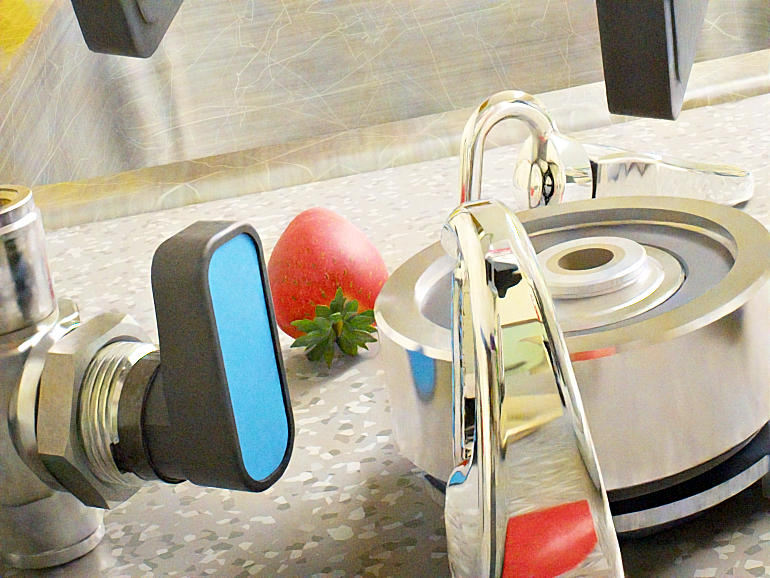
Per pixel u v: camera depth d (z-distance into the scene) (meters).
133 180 0.465
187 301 0.228
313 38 0.942
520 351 0.143
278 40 0.940
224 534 0.259
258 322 0.238
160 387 0.238
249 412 0.234
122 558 0.256
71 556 0.257
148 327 0.357
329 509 0.262
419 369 0.230
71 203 0.446
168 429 0.235
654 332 0.220
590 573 0.148
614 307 0.236
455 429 0.164
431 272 0.258
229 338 0.231
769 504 0.239
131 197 0.444
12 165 0.620
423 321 0.238
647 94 0.100
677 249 0.254
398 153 0.446
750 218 0.253
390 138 0.463
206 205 0.439
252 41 0.940
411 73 0.947
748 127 0.423
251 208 0.430
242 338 0.234
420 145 0.448
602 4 0.097
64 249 0.421
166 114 0.934
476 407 0.145
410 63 0.946
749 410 0.228
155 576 0.249
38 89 0.705
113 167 0.857
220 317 0.230
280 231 0.408
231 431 0.230
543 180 0.351
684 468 0.222
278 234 0.406
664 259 0.250
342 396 0.305
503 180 0.417
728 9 0.945
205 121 0.941
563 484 0.145
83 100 0.812
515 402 0.143
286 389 0.242
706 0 0.109
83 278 0.396
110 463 0.241
